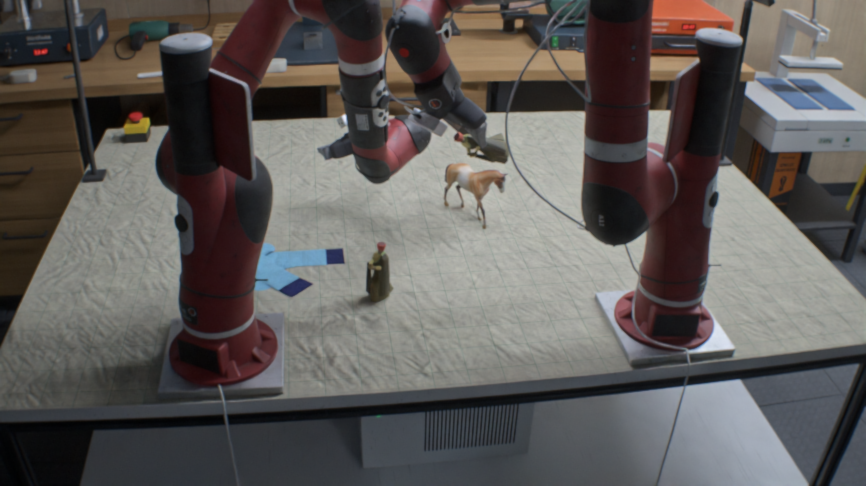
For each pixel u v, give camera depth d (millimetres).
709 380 1592
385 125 1644
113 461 1972
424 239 1921
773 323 1666
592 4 1206
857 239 3337
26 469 1468
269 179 1383
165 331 1574
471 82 2702
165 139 1454
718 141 1399
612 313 1656
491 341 1592
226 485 1934
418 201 2084
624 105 1240
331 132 2450
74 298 1654
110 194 2065
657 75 2758
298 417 1466
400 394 1462
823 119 2986
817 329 1649
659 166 1407
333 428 2132
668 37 2836
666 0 3047
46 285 1690
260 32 1490
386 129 1653
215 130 1255
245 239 1345
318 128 2474
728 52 1308
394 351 1554
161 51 1178
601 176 1303
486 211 2051
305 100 3288
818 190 3571
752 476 2006
